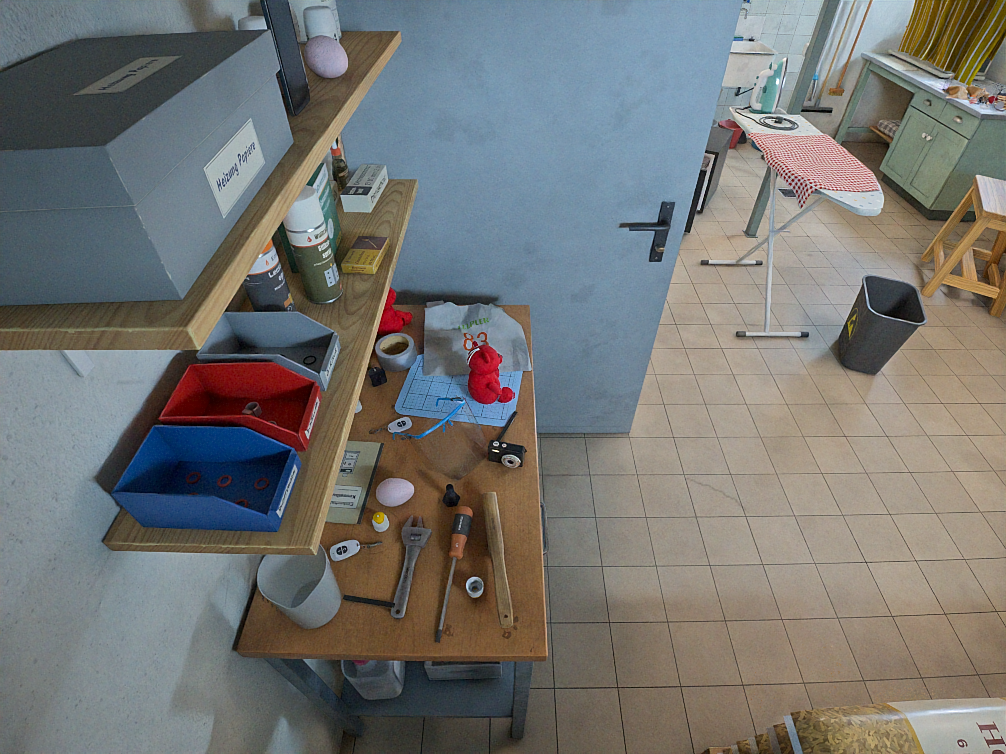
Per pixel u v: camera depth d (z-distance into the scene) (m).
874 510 2.016
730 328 2.833
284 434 0.660
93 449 0.583
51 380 0.525
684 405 2.423
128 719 0.626
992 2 1.239
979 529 1.948
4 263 0.351
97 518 0.587
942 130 3.549
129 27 0.626
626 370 2.017
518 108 1.336
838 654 1.635
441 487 1.113
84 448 0.569
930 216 3.754
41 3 0.497
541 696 1.560
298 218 0.803
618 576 1.833
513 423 1.242
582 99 1.320
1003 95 3.346
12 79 0.411
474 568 0.983
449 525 1.048
